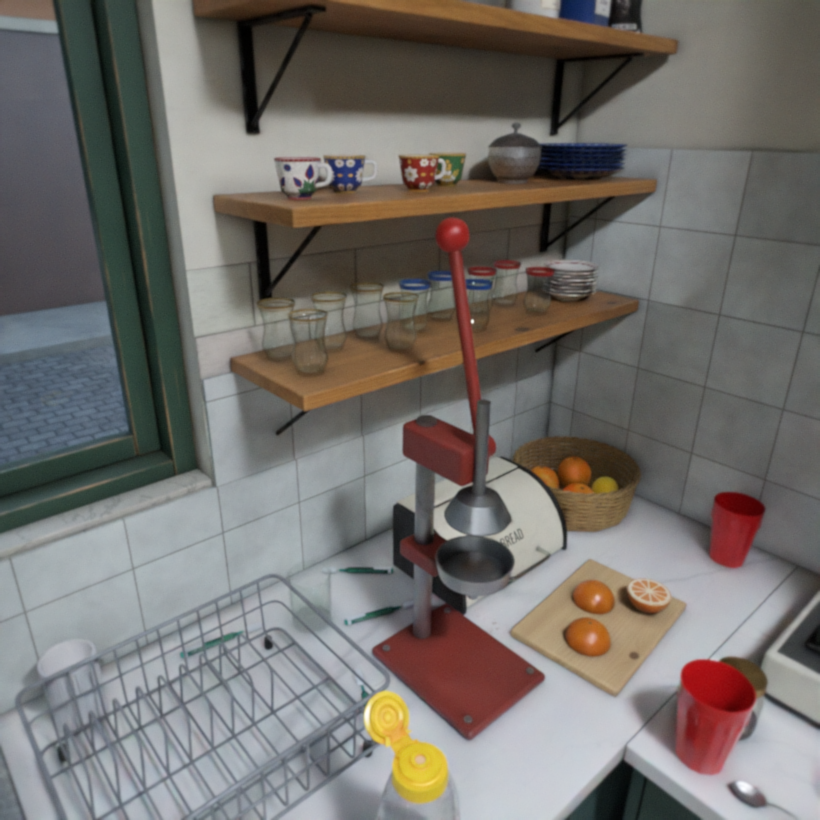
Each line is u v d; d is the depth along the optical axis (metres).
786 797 0.827
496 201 0.995
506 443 1.563
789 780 0.849
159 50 0.817
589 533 1.366
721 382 1.291
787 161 1.108
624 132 1.319
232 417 1.038
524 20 0.921
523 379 1.529
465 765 0.865
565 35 0.985
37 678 0.953
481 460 0.847
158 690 0.894
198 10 0.816
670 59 1.217
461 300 0.856
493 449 0.900
